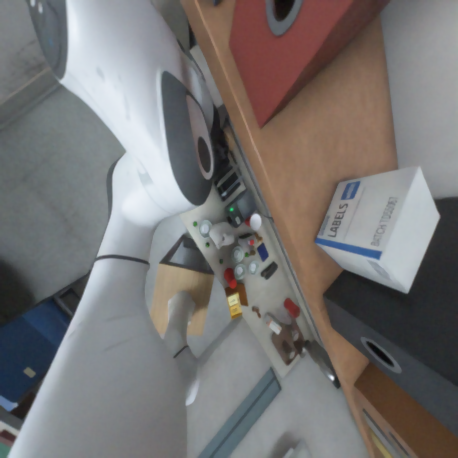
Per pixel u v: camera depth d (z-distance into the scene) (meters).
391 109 0.174
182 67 0.116
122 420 0.061
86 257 1.262
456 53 0.126
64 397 0.062
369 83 0.157
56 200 1.139
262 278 0.818
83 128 1.124
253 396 1.083
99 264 0.119
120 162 0.136
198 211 0.648
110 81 0.072
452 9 0.118
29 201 1.088
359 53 0.146
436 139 0.159
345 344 0.221
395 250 0.107
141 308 0.132
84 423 0.056
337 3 0.050
